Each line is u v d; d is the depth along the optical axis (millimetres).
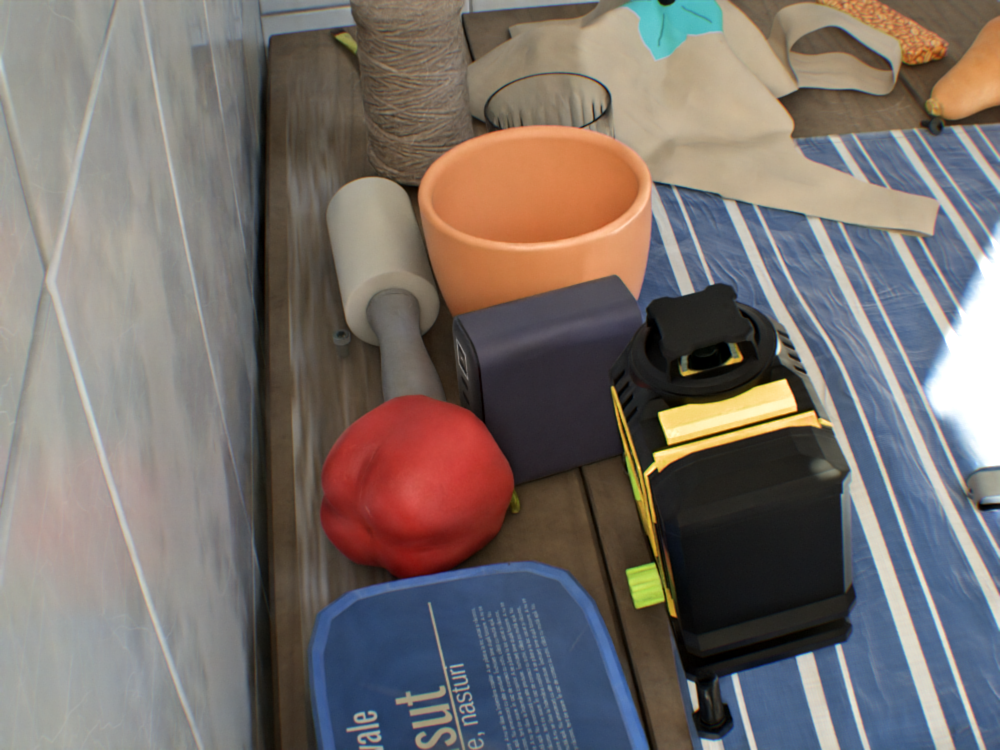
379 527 599
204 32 676
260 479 731
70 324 321
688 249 839
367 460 605
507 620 553
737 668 584
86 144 360
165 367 459
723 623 551
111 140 398
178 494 453
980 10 1106
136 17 462
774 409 532
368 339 773
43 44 312
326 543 665
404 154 868
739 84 921
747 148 905
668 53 934
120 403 373
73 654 281
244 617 582
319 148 954
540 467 679
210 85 685
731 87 921
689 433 533
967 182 890
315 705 522
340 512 613
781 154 902
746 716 572
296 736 576
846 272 815
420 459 596
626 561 648
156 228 470
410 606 561
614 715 513
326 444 720
